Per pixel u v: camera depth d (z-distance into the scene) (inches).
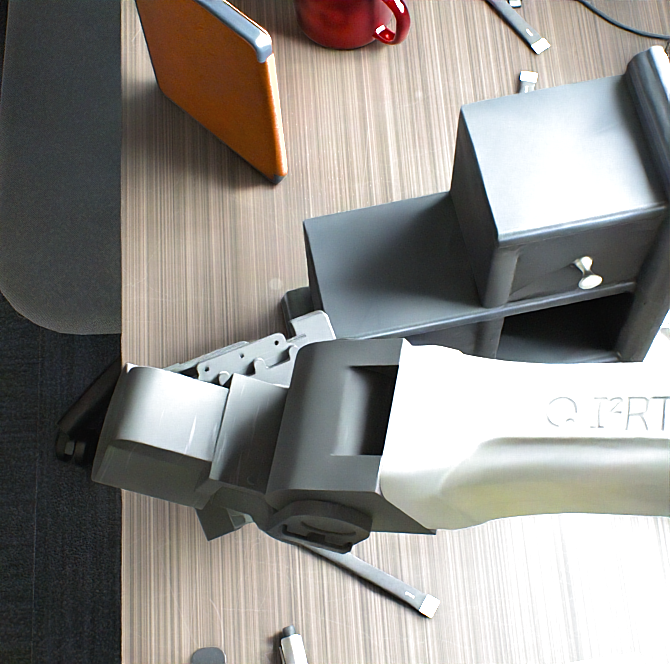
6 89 52.15
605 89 28.79
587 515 33.50
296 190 37.47
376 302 30.99
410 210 31.99
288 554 33.34
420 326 30.80
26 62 52.30
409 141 38.00
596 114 28.52
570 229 27.61
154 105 38.75
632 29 39.12
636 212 27.58
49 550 62.89
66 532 63.21
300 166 37.78
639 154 28.07
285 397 22.82
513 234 27.40
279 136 35.01
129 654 32.47
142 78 39.13
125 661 32.41
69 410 62.05
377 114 38.39
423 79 38.81
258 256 36.69
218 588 33.05
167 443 21.93
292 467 20.53
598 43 39.12
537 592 32.76
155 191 37.60
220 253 36.76
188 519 33.78
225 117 36.29
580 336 34.60
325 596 32.89
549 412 18.72
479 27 39.48
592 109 28.58
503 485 19.09
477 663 32.13
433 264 31.36
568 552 33.14
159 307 36.16
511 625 32.46
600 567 32.96
